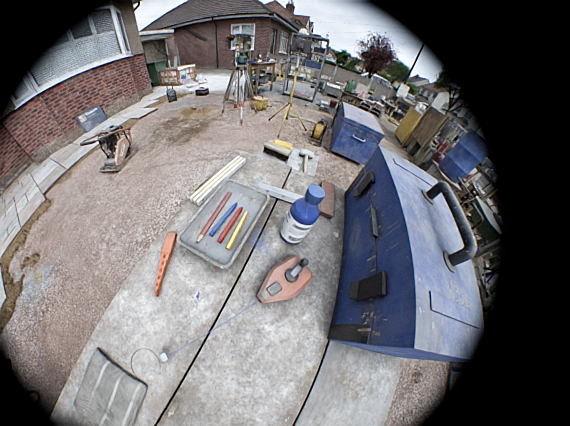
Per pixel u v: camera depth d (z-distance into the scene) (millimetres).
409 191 201
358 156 1725
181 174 1649
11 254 1036
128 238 1240
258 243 357
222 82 4394
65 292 948
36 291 902
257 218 356
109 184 1608
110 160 1656
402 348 104
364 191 312
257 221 388
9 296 774
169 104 3100
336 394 195
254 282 313
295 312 282
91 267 1085
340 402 185
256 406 194
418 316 103
